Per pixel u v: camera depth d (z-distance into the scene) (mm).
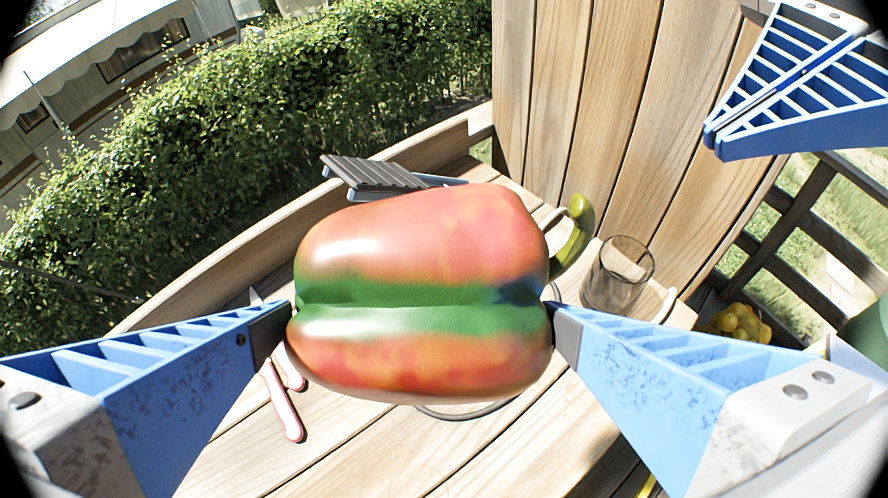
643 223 535
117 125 2962
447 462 346
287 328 90
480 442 359
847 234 2075
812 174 745
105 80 2526
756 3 93
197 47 3214
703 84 322
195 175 2137
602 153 529
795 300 1677
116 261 1826
